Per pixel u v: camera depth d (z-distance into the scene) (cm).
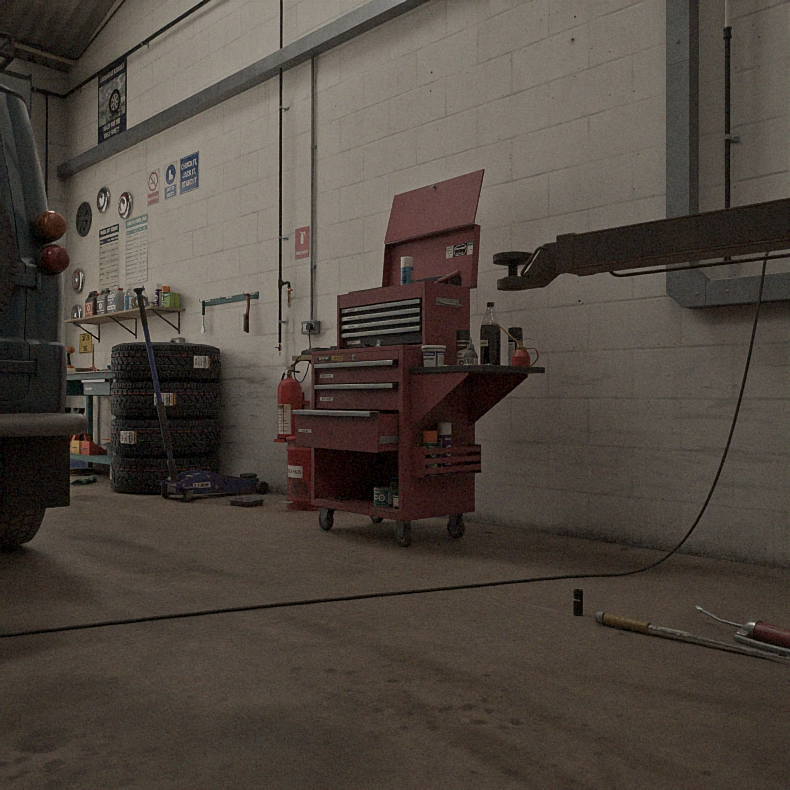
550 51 382.1
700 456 327.7
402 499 338.7
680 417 334.0
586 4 368.0
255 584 276.6
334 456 397.5
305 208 518.3
